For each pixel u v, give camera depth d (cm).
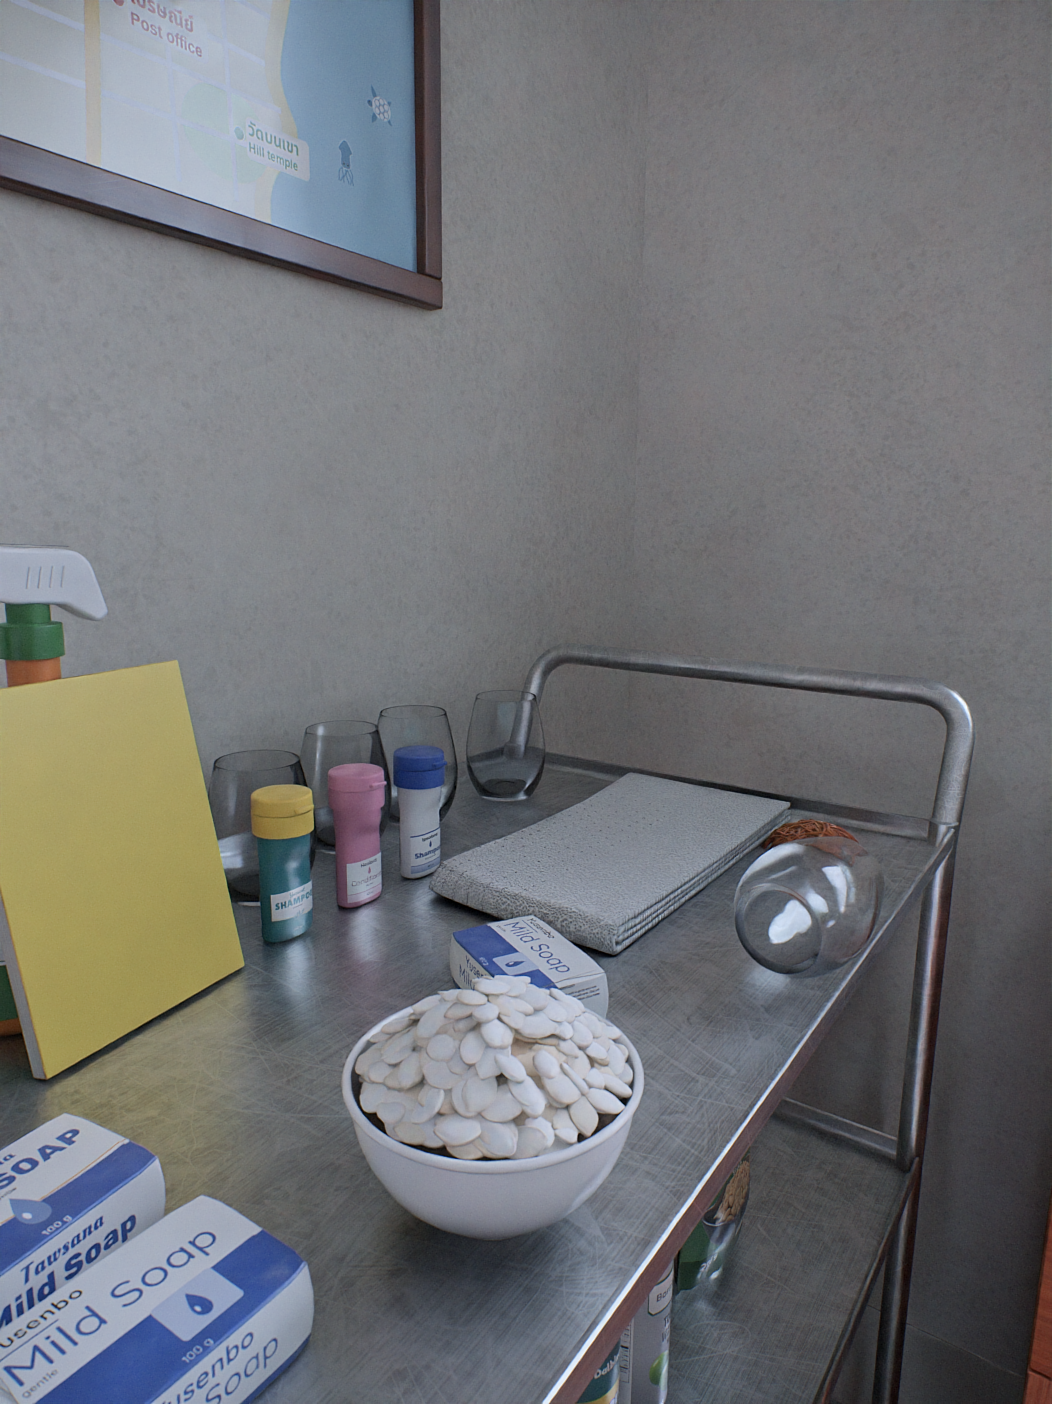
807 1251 79.4
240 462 79.8
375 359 91.5
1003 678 114.3
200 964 56.2
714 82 122.9
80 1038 48.9
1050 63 102.2
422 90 90.0
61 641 51.4
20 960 46.5
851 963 61.0
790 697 130.0
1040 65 102.7
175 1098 46.2
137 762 53.9
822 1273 77.1
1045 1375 68.3
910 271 113.2
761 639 131.1
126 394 70.5
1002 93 105.1
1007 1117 122.2
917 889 70.5
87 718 51.4
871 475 119.4
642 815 84.2
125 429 70.8
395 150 89.3
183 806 56.4
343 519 90.5
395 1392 30.8
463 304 101.4
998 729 115.6
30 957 47.0
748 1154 79.6
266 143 77.2
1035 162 104.3
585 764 105.0
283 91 78.0
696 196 126.6
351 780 66.2
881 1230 81.9
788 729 130.9
